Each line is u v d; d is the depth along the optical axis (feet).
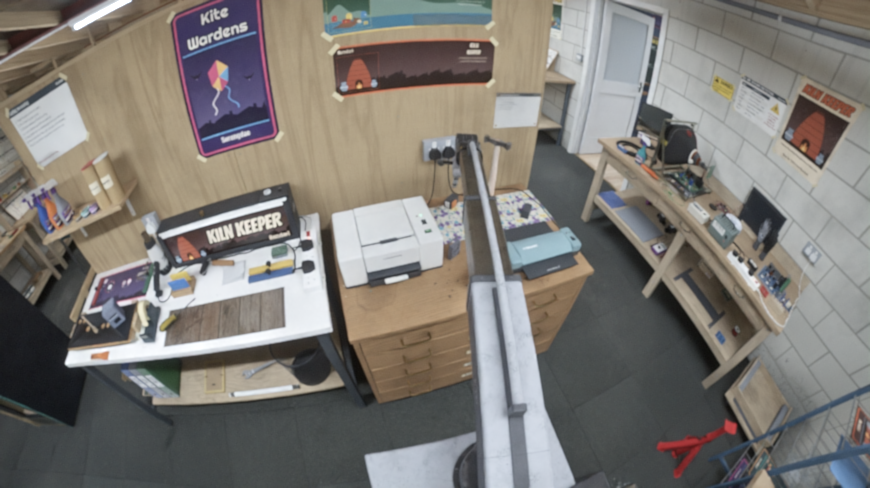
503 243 2.186
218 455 4.120
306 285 3.466
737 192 5.295
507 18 3.399
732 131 4.967
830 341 2.663
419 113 4.057
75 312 2.688
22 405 2.091
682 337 6.004
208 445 4.216
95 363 2.357
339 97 3.564
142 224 3.461
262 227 3.888
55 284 6.331
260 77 3.021
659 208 6.108
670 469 3.775
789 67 2.762
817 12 1.729
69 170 2.264
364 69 3.424
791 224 3.741
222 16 2.303
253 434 4.625
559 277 3.924
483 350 1.592
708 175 5.242
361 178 4.448
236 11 2.342
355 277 3.684
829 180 2.595
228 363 4.965
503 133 4.650
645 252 6.856
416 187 4.849
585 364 5.843
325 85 3.402
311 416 5.083
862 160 1.859
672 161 5.905
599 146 12.094
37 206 1.911
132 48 1.936
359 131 3.967
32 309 3.002
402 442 4.847
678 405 4.779
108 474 2.853
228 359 5.026
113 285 3.332
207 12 2.178
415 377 4.525
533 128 4.735
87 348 2.423
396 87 3.712
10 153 4.520
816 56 2.119
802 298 3.491
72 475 2.443
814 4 1.623
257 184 3.931
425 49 3.465
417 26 3.228
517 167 5.176
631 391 5.255
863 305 2.021
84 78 1.750
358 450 4.687
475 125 4.425
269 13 2.535
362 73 3.451
